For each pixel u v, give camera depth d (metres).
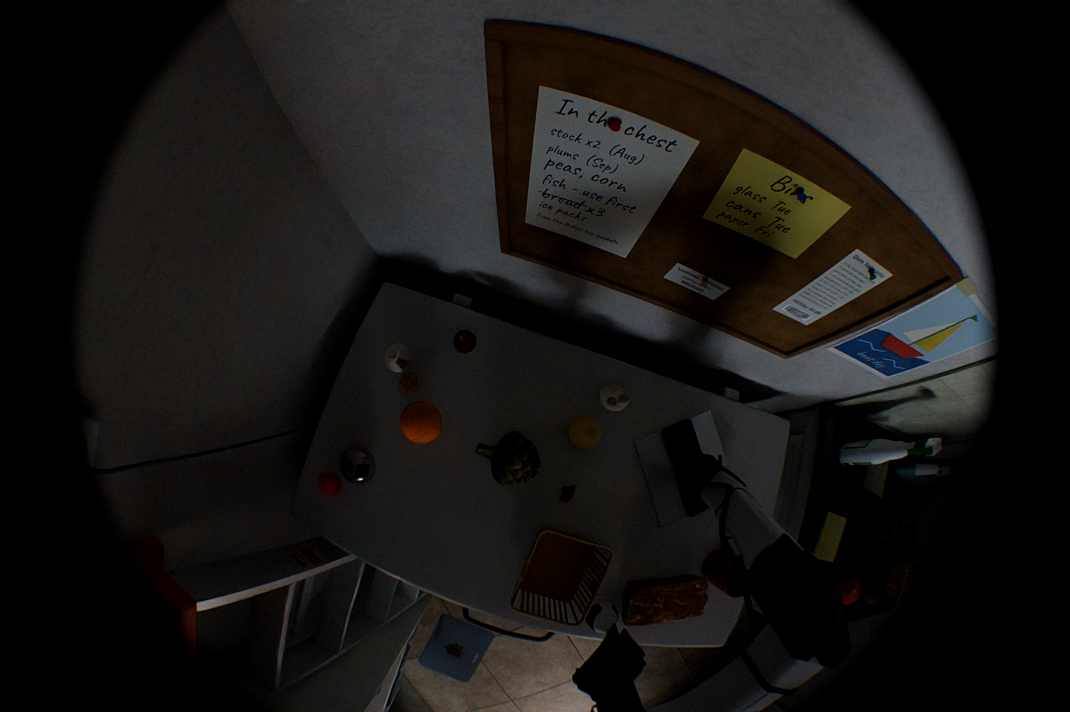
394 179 0.422
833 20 0.074
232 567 0.287
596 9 0.147
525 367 0.626
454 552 0.507
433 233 0.547
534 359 0.632
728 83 0.155
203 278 0.289
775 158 0.193
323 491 0.494
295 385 0.561
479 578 0.492
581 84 0.208
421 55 0.216
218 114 0.210
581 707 0.916
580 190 0.329
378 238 0.636
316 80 0.252
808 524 0.481
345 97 0.278
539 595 0.473
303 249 0.479
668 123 0.214
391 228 0.575
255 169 0.311
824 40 0.091
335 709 0.325
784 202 0.225
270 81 0.249
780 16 0.095
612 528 0.532
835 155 0.152
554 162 0.303
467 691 0.941
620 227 0.363
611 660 0.294
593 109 0.228
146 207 0.169
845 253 0.230
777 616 0.146
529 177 0.337
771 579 0.183
